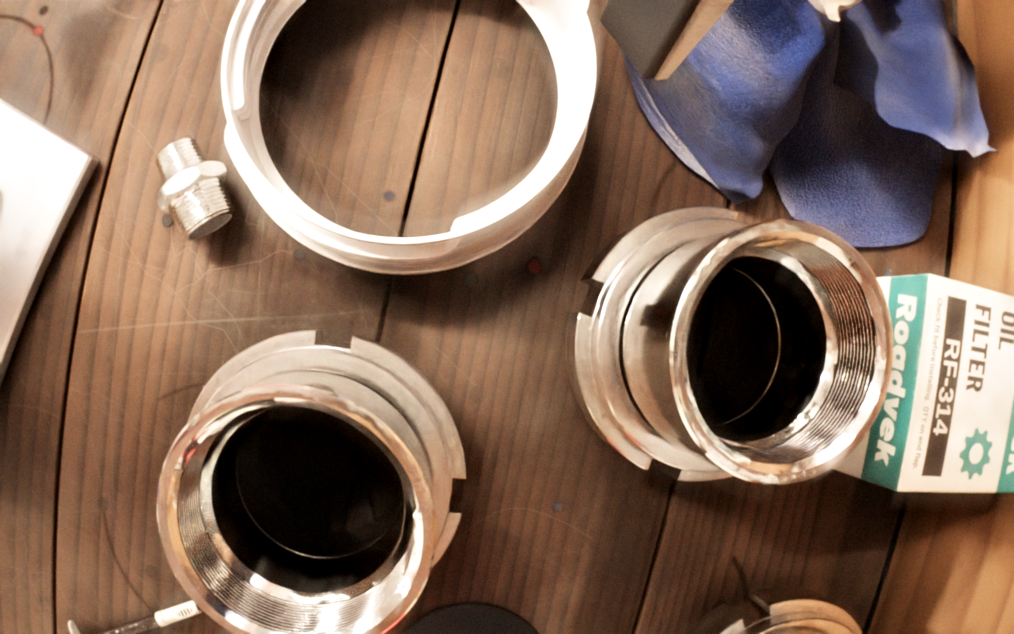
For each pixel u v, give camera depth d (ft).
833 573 1.090
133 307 0.958
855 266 0.718
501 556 1.020
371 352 0.872
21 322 0.915
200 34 0.972
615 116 1.048
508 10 1.030
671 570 1.052
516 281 1.027
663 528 1.056
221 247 0.976
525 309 1.028
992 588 0.823
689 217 0.924
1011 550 0.810
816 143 1.055
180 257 0.968
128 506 0.952
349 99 1.000
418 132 1.012
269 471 0.981
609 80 1.048
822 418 0.786
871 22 0.851
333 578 0.789
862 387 0.743
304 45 0.992
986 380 0.776
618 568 1.042
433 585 1.007
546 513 1.029
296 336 0.861
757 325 1.009
